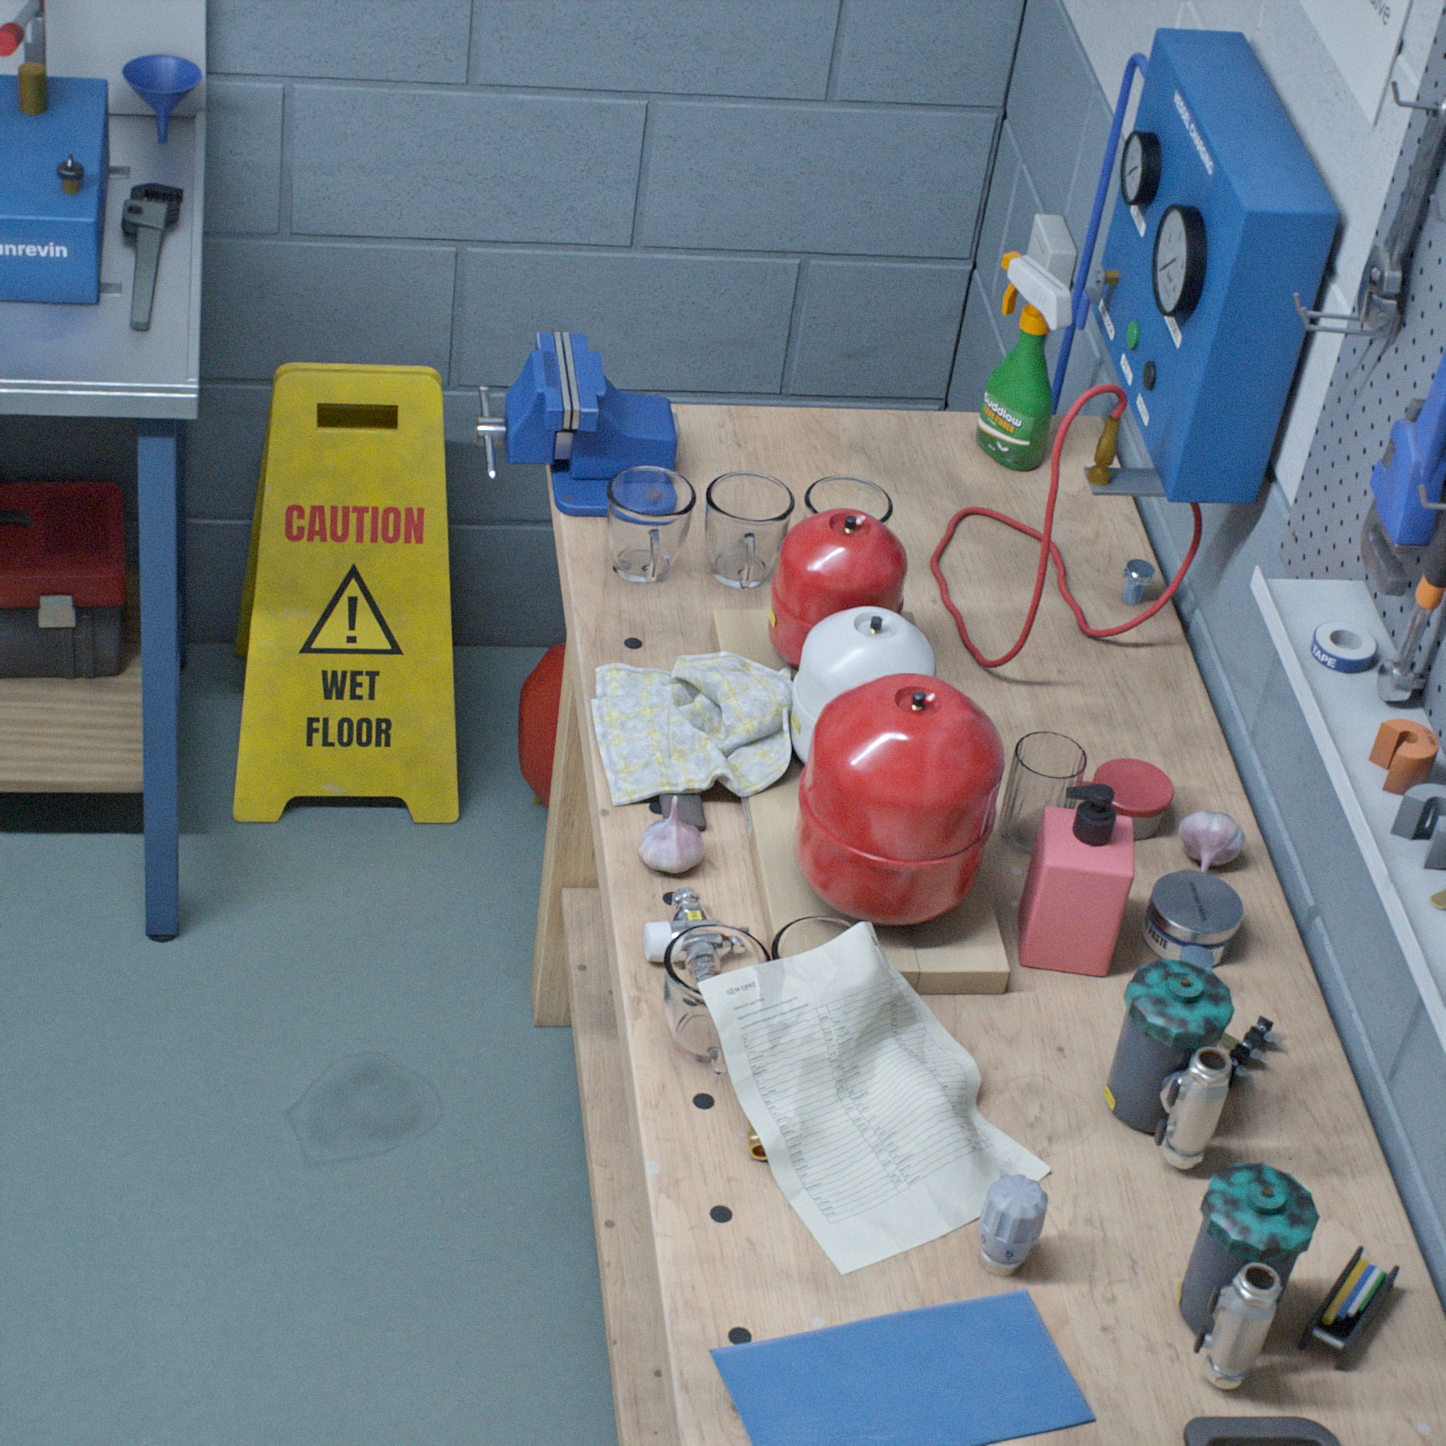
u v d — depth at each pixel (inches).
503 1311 129.70
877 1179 91.82
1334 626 93.40
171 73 137.12
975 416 126.32
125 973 142.88
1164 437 107.89
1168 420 107.45
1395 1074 96.36
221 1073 138.60
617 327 152.05
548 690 145.86
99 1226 130.81
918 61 143.79
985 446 123.92
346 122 142.41
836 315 153.11
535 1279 131.26
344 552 146.16
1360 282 94.32
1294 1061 98.33
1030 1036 97.84
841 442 123.64
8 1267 128.52
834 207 148.76
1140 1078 93.40
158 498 127.06
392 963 145.44
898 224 149.86
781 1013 92.67
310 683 149.00
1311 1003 100.58
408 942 146.69
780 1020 92.65
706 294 151.33
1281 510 106.94
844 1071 93.25
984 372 149.64
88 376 122.56
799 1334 87.01
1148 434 109.79
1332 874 101.62
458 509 158.64
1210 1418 85.91
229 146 142.55
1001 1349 87.47
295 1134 136.21
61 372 122.56
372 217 146.08
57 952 143.46
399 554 146.62
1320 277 101.69
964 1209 91.36
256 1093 137.88
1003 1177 88.73
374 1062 140.22
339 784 151.71
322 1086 138.68
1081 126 132.84
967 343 153.16
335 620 147.67
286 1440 123.24
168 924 144.04
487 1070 140.64
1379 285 92.82
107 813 151.45
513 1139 137.47
